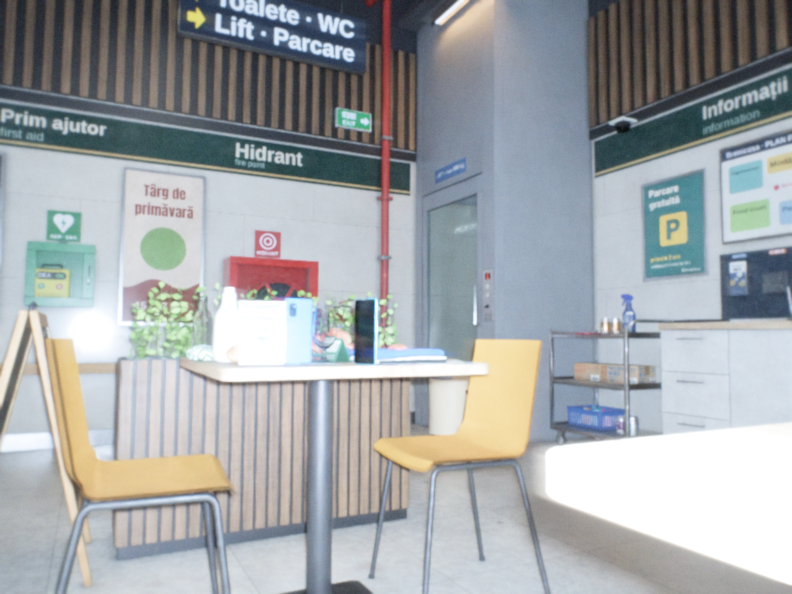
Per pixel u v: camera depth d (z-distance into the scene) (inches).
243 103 196.27
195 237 187.39
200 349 65.09
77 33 176.35
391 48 222.52
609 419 167.62
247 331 55.47
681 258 167.36
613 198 190.21
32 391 166.59
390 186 220.49
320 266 206.88
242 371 51.04
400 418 106.28
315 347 78.19
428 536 66.96
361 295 213.23
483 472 141.96
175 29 187.76
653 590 76.11
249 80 197.56
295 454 96.90
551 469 14.46
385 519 103.92
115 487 56.28
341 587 75.04
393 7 224.88
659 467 13.19
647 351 176.55
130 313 177.81
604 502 12.89
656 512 11.71
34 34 170.15
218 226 192.04
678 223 168.61
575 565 84.39
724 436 17.37
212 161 191.98
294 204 203.88
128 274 178.14
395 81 223.94
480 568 83.14
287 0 152.10
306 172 206.10
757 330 126.33
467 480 133.98
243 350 55.27
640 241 180.22
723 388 132.67
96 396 173.70
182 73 189.01
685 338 139.68
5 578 78.31
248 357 55.36
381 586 76.95
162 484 57.34
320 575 65.90
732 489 11.29
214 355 61.72
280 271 199.93
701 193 162.50
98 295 175.38
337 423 100.92
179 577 79.27
